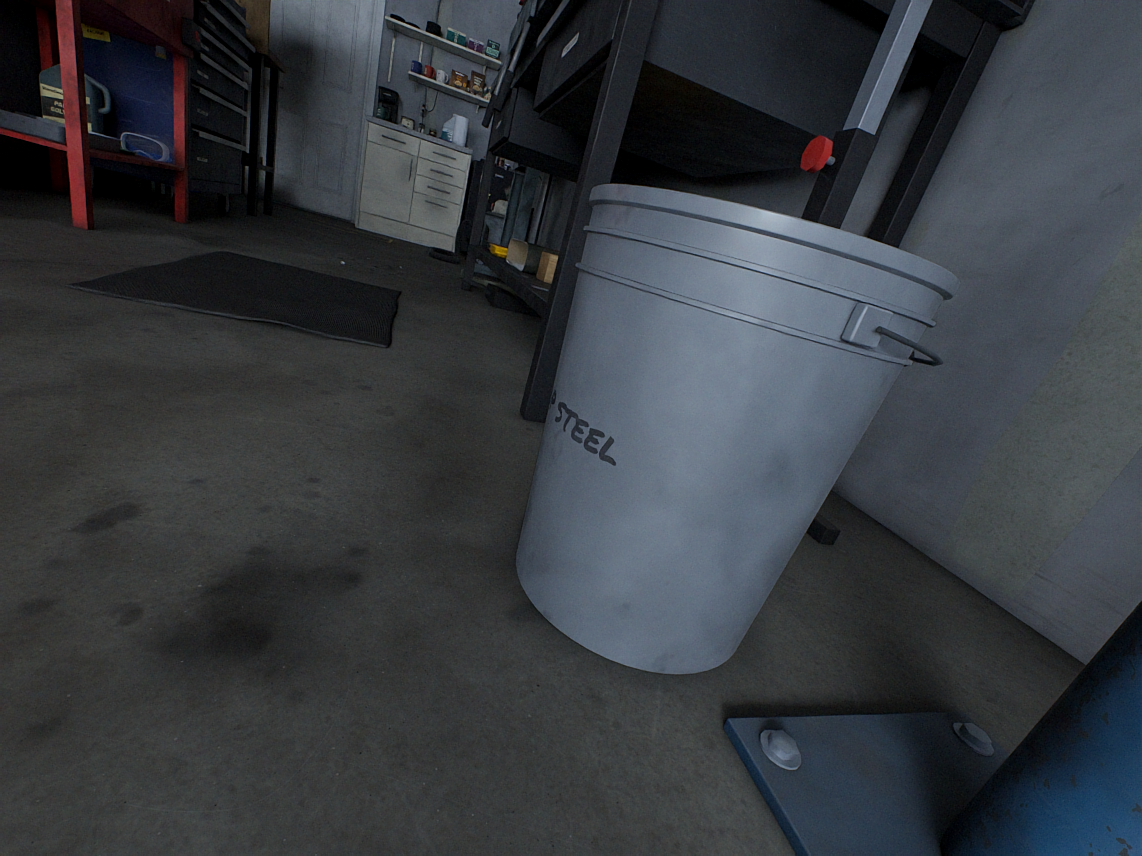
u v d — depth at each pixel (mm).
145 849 248
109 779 270
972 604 752
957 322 892
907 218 988
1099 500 683
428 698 366
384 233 4732
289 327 1134
